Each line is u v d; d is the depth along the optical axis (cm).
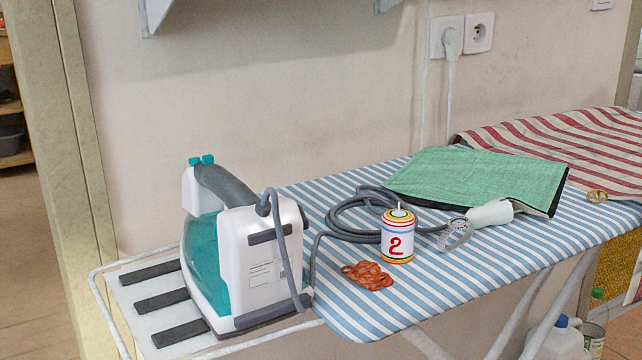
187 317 64.2
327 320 62.5
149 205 94.7
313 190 91.1
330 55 103.8
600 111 123.0
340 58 105.2
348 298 63.3
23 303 218.2
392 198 87.7
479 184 91.0
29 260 248.3
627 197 83.3
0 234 271.6
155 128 91.1
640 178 92.6
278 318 61.9
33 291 225.8
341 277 67.3
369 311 61.0
